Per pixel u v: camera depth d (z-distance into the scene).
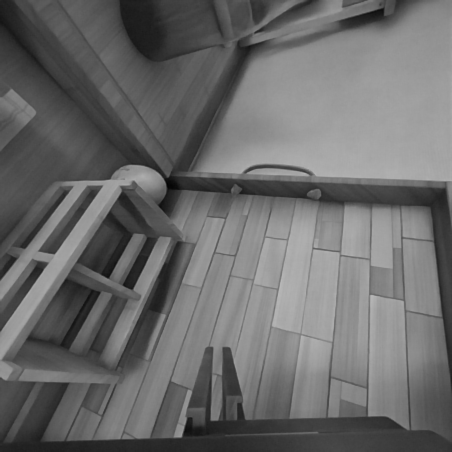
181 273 0.313
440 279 0.235
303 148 0.407
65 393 0.272
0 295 0.177
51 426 0.257
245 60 0.655
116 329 0.236
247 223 0.328
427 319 0.223
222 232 0.331
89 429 0.247
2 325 0.219
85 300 0.289
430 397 0.196
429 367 0.205
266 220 0.323
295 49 0.594
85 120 0.281
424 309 0.228
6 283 0.183
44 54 0.223
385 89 0.415
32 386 0.253
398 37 0.479
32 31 0.206
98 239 0.300
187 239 0.339
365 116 0.398
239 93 0.574
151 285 0.256
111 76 0.254
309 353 0.232
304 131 0.428
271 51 0.631
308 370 0.226
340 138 0.391
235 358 0.246
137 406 0.246
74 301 0.275
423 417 0.191
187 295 0.295
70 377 0.168
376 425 0.059
